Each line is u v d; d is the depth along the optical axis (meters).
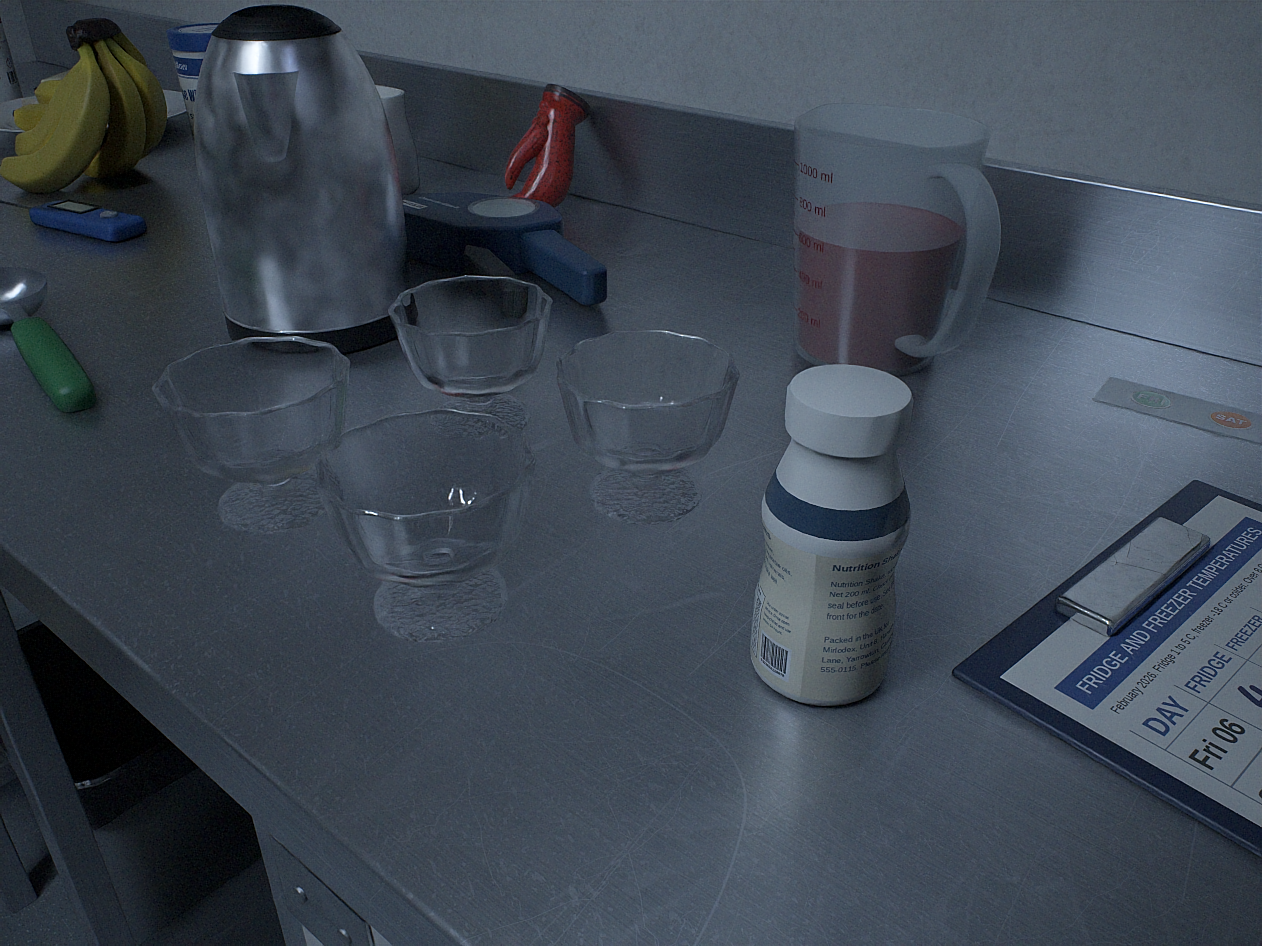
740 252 0.885
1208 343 0.702
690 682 0.422
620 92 0.973
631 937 0.322
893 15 0.777
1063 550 0.504
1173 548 0.482
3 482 0.555
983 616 0.459
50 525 0.519
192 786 1.093
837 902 0.333
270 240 0.652
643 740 0.394
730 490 0.550
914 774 0.380
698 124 0.903
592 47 0.974
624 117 0.953
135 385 0.657
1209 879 0.341
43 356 0.642
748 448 0.590
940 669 0.429
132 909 1.114
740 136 0.880
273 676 0.424
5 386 0.655
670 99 0.939
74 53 1.607
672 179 0.945
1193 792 0.367
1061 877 0.341
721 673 0.426
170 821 1.088
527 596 0.471
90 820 1.014
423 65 1.103
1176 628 0.445
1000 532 0.517
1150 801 0.369
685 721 0.403
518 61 1.041
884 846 0.352
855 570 0.374
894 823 0.360
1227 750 0.384
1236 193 0.677
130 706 1.321
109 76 0.999
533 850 0.350
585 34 0.973
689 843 0.353
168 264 0.853
